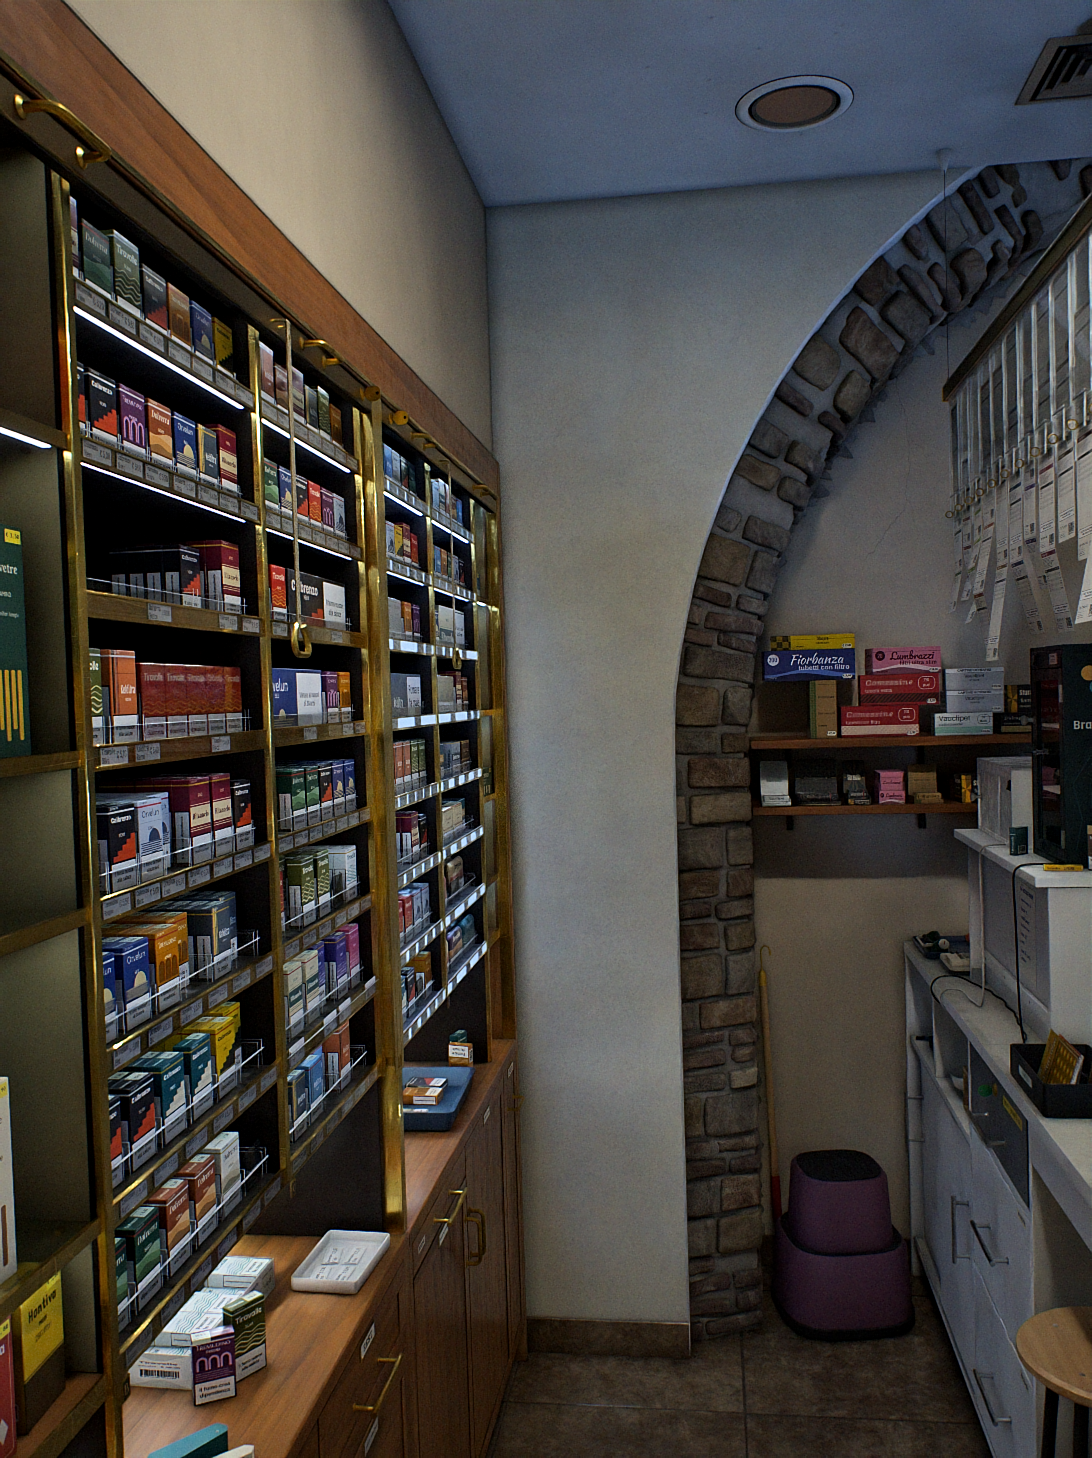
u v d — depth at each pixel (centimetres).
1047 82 263.6
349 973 198.0
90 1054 112.2
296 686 176.6
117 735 122.7
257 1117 160.0
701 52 246.7
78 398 116.9
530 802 326.2
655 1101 324.8
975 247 318.8
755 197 312.7
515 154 290.8
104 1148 112.7
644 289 317.2
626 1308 327.9
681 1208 324.9
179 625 132.0
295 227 170.2
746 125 279.2
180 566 143.5
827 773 355.0
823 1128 372.8
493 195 314.3
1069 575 357.5
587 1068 326.8
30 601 111.4
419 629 251.3
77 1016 112.3
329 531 193.4
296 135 171.6
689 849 328.7
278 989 158.8
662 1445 288.5
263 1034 159.5
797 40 243.2
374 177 212.4
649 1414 301.0
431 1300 225.7
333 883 197.8
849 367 324.3
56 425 110.6
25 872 112.4
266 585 157.7
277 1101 159.5
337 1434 169.8
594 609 322.0
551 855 326.0
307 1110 177.3
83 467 119.3
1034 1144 222.6
